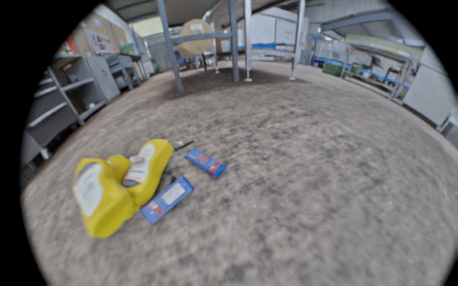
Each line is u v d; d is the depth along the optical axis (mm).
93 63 878
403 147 372
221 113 493
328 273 147
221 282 149
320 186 252
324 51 4223
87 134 581
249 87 799
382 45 3060
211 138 372
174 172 287
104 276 125
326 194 239
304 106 556
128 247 169
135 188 187
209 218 215
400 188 233
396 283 105
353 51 3124
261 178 270
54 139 613
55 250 117
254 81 963
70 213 193
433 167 288
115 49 1913
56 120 463
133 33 3094
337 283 134
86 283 105
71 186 259
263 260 169
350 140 372
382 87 3419
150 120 519
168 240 186
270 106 537
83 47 785
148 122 506
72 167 334
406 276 105
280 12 4242
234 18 555
